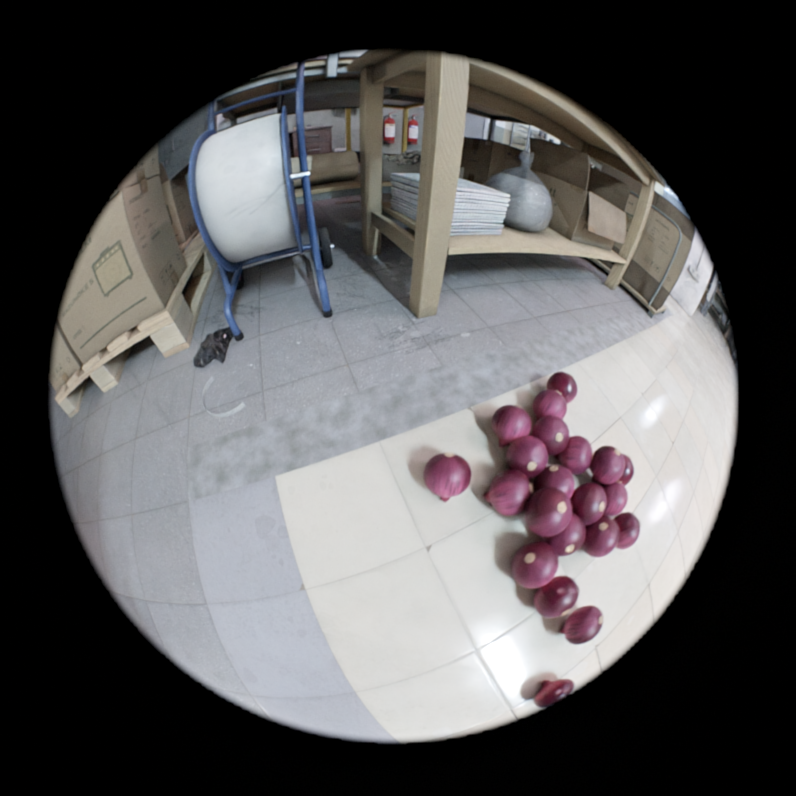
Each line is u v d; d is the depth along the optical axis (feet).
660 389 1.829
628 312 2.735
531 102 1.178
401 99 2.672
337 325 2.076
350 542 1.138
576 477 1.333
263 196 1.102
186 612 0.738
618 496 1.017
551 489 1.008
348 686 0.656
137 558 0.830
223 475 1.288
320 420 1.544
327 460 1.394
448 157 1.077
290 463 1.370
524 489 1.081
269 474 1.321
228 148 0.791
